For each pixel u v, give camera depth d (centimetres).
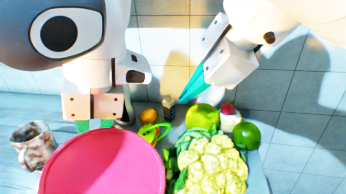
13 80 74.3
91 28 18.7
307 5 10.4
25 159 44.8
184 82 61.5
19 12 13.5
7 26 13.5
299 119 61.7
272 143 69.3
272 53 51.8
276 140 68.2
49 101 71.4
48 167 23.0
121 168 26.2
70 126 59.2
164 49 56.5
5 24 13.4
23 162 40.5
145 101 68.7
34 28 14.5
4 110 67.2
